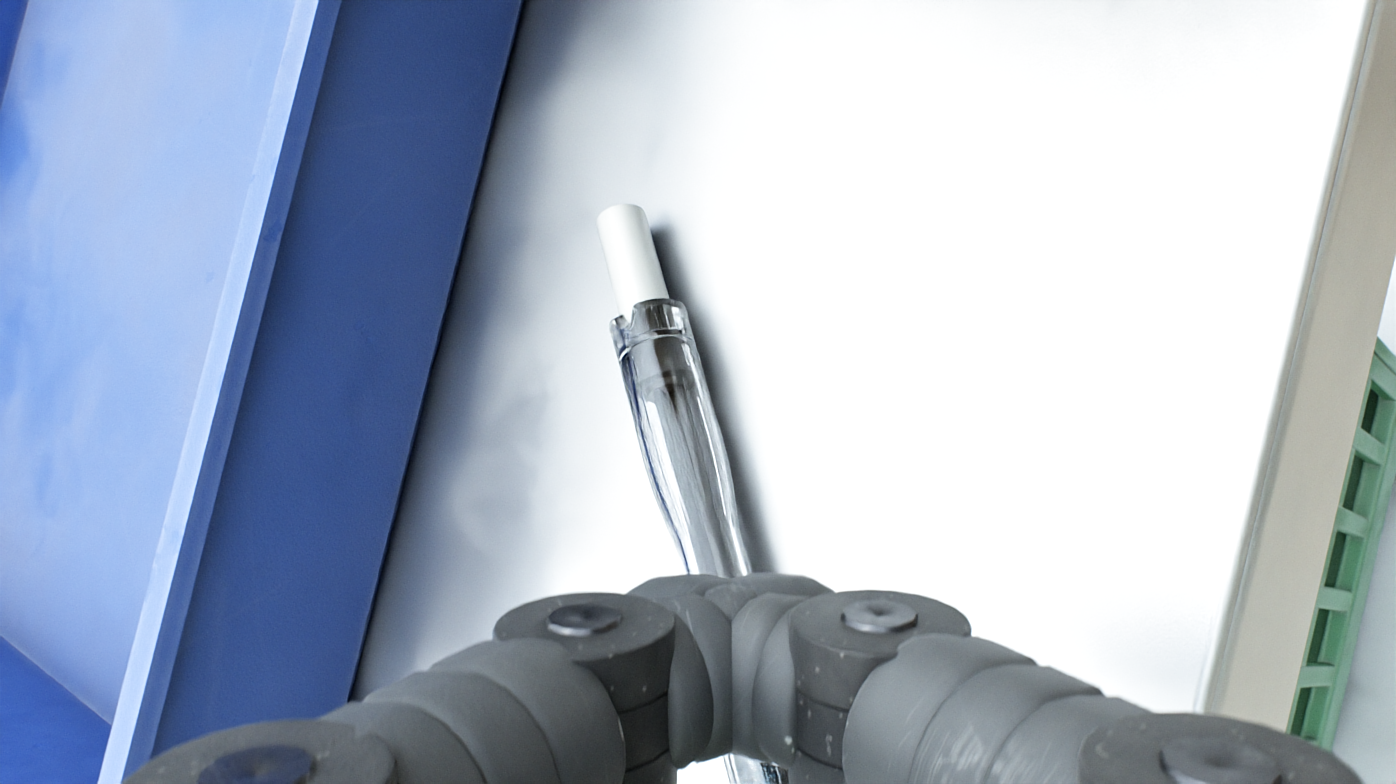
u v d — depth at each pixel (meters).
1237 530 0.142
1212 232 0.150
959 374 0.169
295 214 0.210
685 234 0.207
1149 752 0.079
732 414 0.193
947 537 0.166
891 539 0.171
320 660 0.232
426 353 0.240
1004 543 0.160
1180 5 0.157
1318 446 0.159
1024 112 0.169
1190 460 0.147
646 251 0.201
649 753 0.101
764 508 0.186
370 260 0.224
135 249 0.335
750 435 0.190
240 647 0.217
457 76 0.233
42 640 0.330
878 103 0.186
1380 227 0.164
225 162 0.310
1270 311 0.144
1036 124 0.168
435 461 0.239
